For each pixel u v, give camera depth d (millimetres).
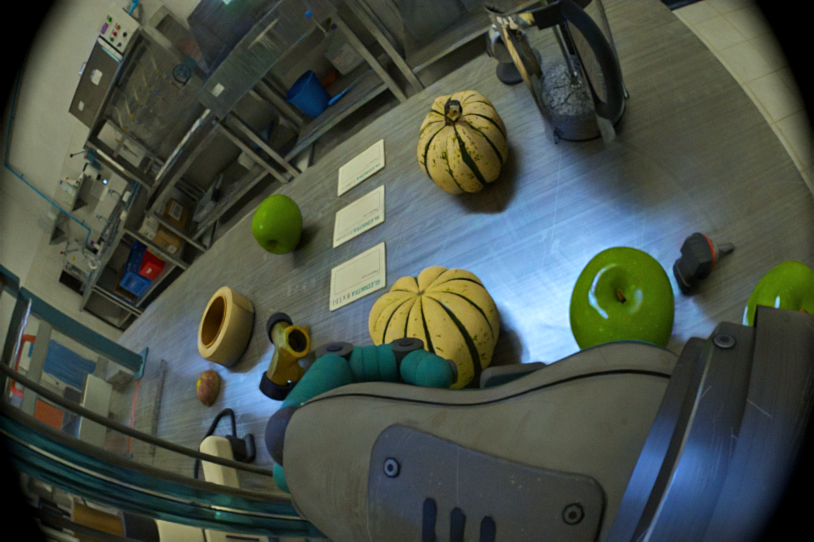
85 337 737
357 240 495
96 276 2846
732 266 219
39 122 2107
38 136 2214
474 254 379
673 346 234
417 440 61
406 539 58
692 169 266
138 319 1058
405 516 58
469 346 271
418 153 400
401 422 65
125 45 1542
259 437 462
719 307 218
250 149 2224
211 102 1832
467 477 54
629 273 211
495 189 395
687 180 267
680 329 234
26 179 2543
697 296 233
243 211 2836
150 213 2517
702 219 248
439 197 439
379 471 62
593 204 320
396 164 512
